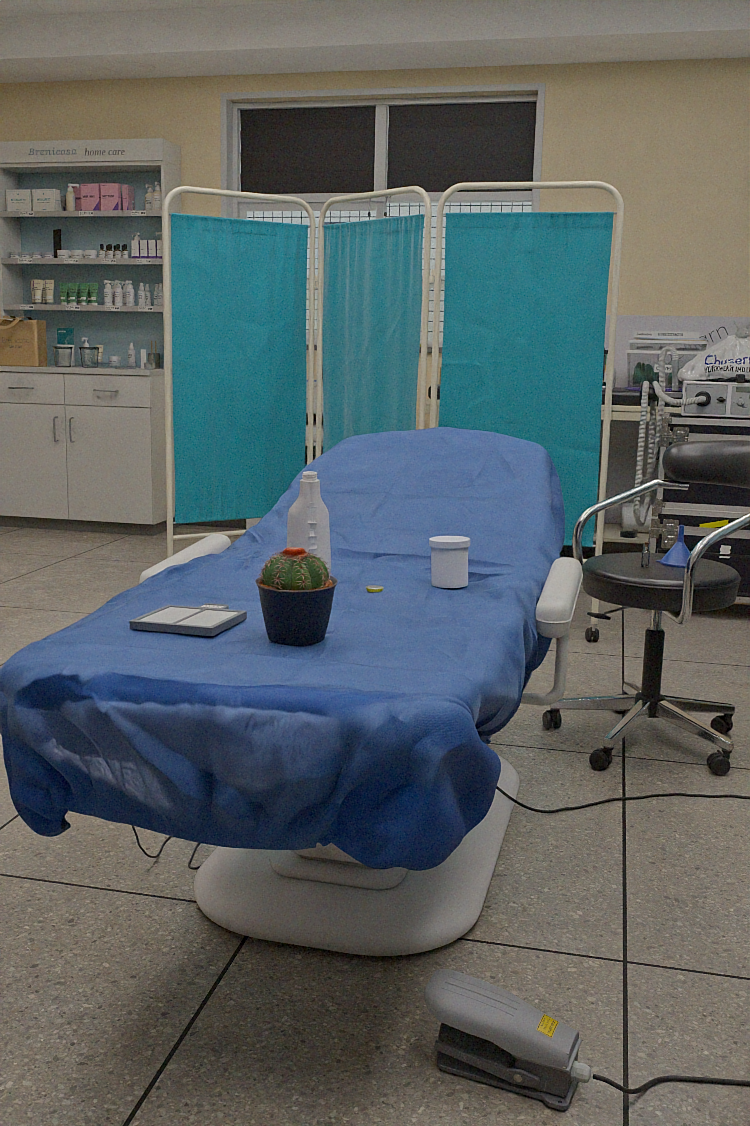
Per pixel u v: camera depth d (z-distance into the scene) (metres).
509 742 2.958
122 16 5.420
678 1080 1.595
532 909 2.078
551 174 5.569
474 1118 1.510
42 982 1.808
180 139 5.964
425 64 5.530
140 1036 1.673
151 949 1.913
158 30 5.393
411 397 4.025
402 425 4.081
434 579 1.945
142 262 5.888
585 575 2.867
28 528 6.138
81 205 6.033
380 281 4.081
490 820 2.336
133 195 6.028
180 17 5.357
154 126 5.983
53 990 1.786
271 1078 1.583
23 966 1.853
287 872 2.043
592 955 1.924
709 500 4.304
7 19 5.554
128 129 6.019
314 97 5.783
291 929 1.910
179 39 5.378
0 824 2.392
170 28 5.378
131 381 5.788
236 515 4.365
